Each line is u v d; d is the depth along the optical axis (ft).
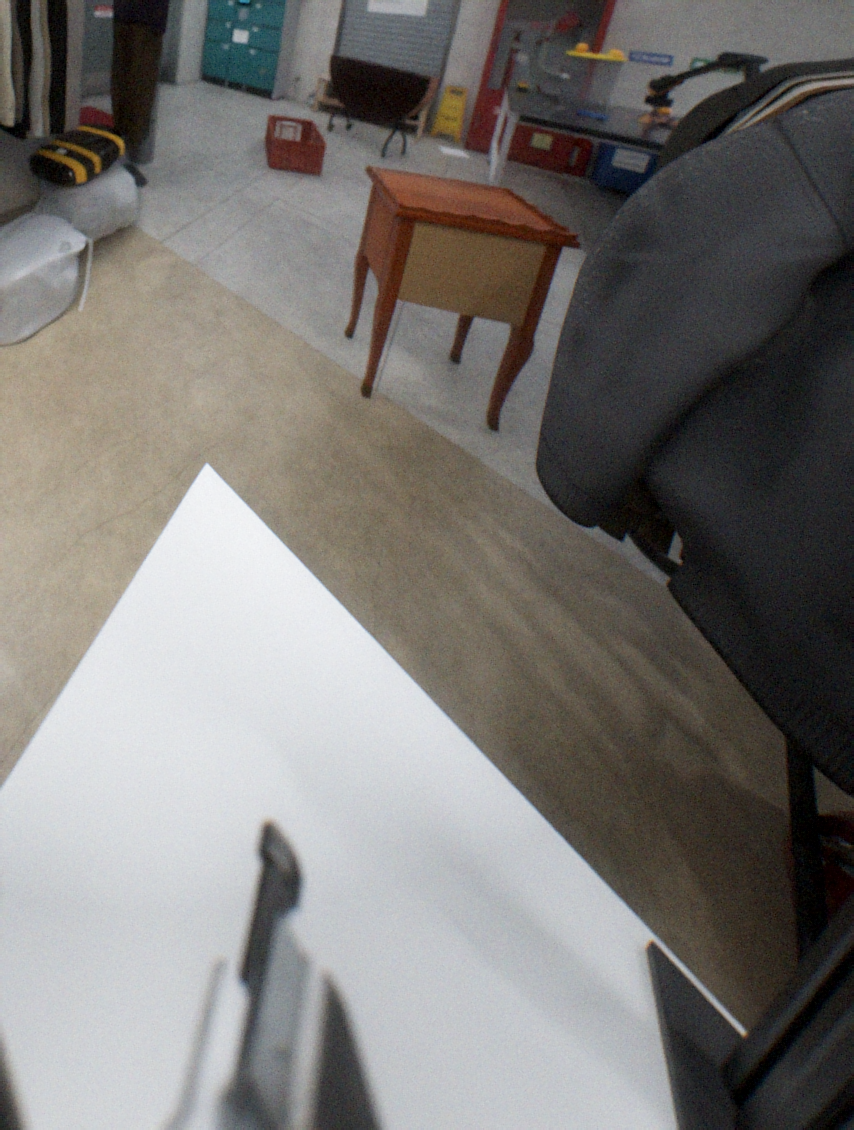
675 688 2.406
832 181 1.060
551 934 0.764
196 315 4.871
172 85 17.024
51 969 0.699
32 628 2.397
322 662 1.056
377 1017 0.688
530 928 0.767
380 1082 0.646
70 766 0.882
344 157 10.607
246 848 0.815
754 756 2.201
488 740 2.170
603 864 1.875
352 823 0.850
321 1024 0.290
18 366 4.011
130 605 1.122
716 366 1.172
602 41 10.101
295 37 16.608
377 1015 0.689
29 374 3.941
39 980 0.691
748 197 1.193
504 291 3.561
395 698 1.011
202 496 1.382
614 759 2.150
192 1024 0.671
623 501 1.430
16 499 2.984
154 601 1.133
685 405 1.232
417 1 13.637
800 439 1.089
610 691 2.372
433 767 0.923
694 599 1.304
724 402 1.263
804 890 1.559
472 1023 0.690
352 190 8.694
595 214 8.675
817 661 1.049
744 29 9.142
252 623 1.110
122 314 4.778
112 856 0.795
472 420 3.912
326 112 15.056
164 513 2.987
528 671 2.417
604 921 0.780
